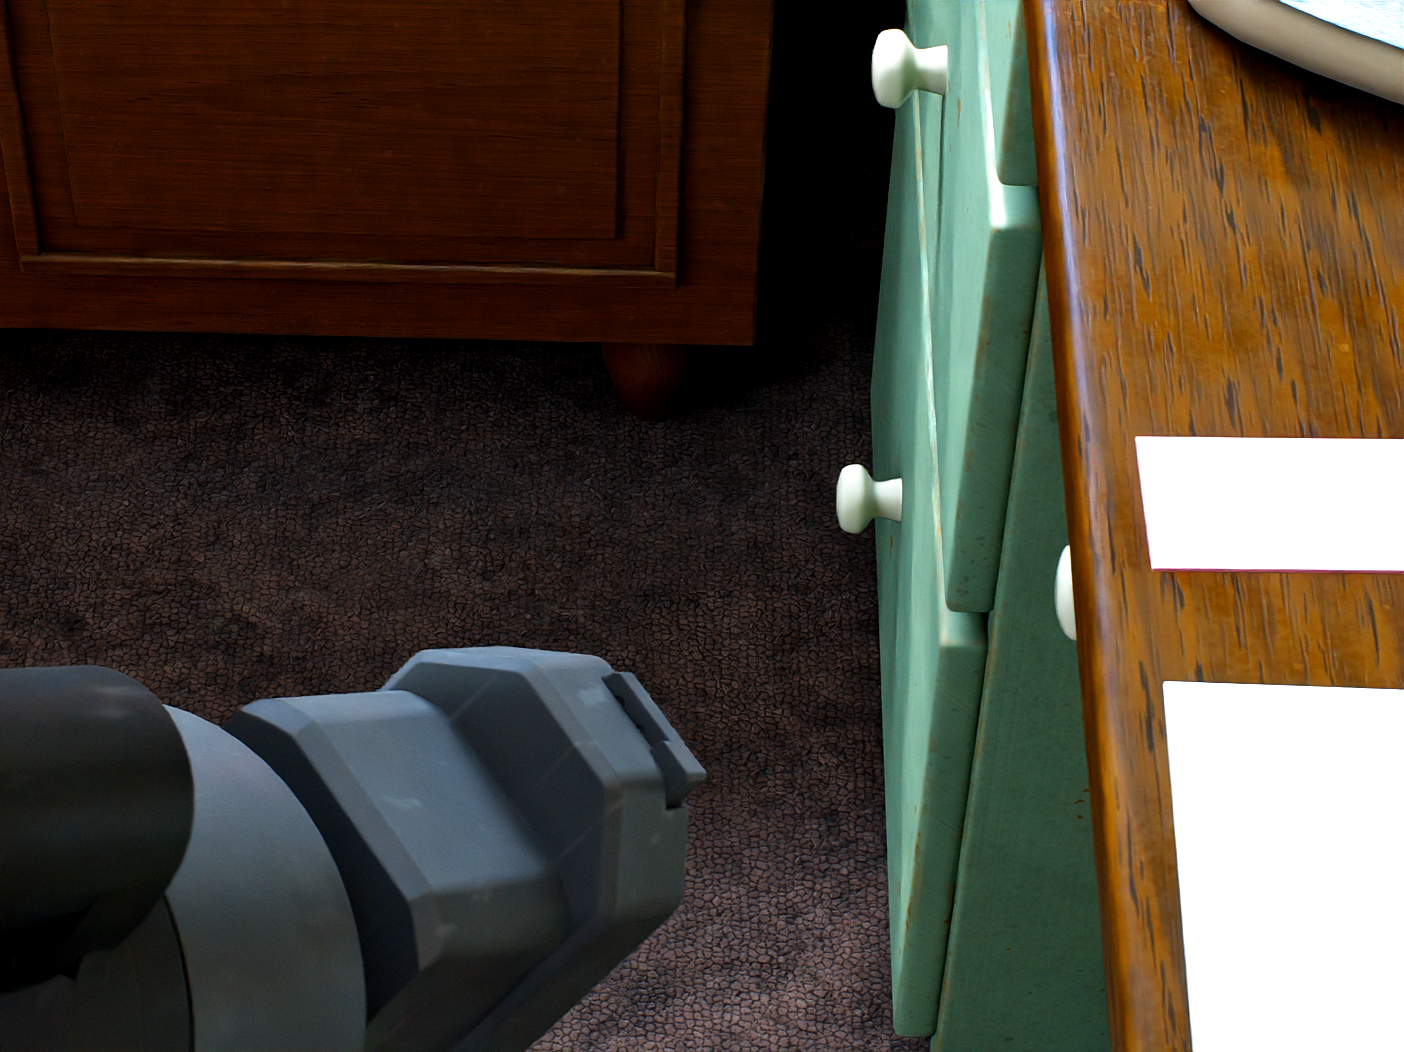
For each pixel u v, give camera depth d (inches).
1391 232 36.07
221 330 71.85
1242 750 31.48
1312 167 36.68
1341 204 36.32
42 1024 18.19
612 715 22.83
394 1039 21.88
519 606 71.87
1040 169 37.43
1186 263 35.68
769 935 66.71
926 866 57.76
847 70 83.03
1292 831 30.91
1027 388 49.55
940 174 55.80
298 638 71.14
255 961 19.63
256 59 66.45
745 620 71.81
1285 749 31.51
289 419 75.10
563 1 65.41
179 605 71.62
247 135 67.83
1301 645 32.40
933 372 56.25
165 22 65.81
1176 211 36.18
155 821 17.99
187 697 70.06
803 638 71.54
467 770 22.47
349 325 71.74
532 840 22.42
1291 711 31.80
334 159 68.27
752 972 66.14
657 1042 65.06
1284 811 31.05
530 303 71.27
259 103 67.25
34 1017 18.19
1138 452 33.88
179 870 19.38
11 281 70.87
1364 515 33.42
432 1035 22.32
